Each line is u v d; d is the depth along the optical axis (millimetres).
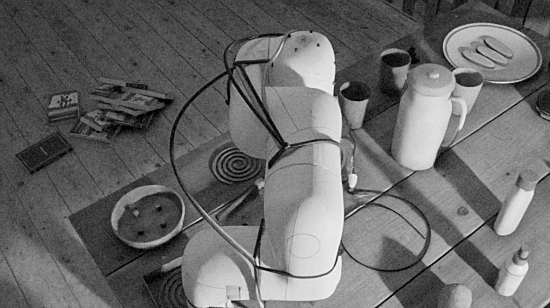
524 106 1426
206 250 593
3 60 2828
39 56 2841
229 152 1347
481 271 1119
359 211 1225
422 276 1116
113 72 2739
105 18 3045
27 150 2378
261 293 594
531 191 1090
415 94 1158
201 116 2516
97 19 3041
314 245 533
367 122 1406
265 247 590
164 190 1247
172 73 2721
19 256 2057
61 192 2250
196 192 1274
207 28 2956
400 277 1116
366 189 1265
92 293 1948
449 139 1359
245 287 589
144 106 2379
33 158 2349
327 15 3000
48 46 2894
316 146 568
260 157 635
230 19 3003
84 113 2524
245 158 1337
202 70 2729
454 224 1195
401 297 1087
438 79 1144
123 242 1191
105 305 1916
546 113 1377
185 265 603
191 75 2707
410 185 1269
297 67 665
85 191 2250
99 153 2385
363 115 1358
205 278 590
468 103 1375
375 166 1309
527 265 1024
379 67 1545
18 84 2701
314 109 603
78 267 2018
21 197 2240
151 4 3121
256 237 599
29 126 2507
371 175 1292
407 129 1219
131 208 1242
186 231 1205
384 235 1183
